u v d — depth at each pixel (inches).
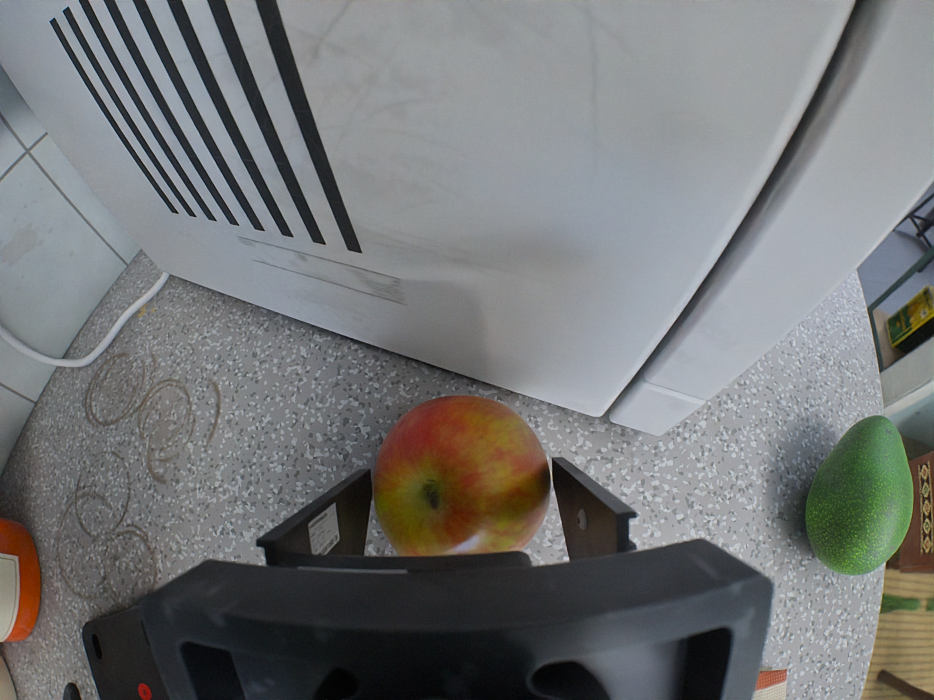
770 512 6.43
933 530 24.14
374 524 6.91
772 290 3.10
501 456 4.94
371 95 2.99
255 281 7.55
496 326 5.64
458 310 5.64
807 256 2.62
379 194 4.11
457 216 4.00
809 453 6.91
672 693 2.06
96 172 5.87
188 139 4.20
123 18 2.53
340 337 8.97
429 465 5.02
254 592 1.98
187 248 7.46
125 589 5.99
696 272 3.38
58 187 7.51
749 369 8.04
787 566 5.82
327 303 7.13
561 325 5.01
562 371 6.05
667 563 2.10
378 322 7.01
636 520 6.68
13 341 6.90
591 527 3.72
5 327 6.95
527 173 3.22
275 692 2.10
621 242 3.47
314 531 3.48
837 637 4.81
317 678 2.12
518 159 3.12
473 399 5.81
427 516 4.89
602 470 7.21
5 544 5.18
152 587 6.08
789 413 7.43
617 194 3.04
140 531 6.70
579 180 3.07
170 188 5.44
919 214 63.97
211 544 6.66
